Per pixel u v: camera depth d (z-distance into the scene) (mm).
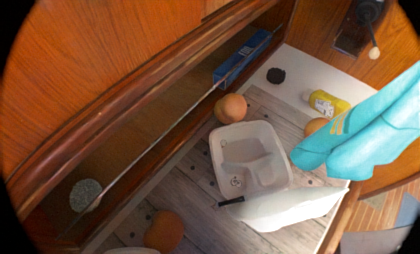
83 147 245
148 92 293
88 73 224
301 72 691
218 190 476
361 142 212
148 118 572
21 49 146
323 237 416
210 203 460
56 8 155
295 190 415
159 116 576
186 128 517
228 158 519
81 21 183
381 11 460
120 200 417
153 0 238
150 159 505
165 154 475
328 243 382
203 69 679
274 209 384
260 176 493
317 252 397
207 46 349
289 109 604
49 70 183
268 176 493
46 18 152
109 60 238
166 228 363
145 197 467
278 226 258
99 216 400
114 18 211
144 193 472
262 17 760
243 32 795
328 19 602
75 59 201
